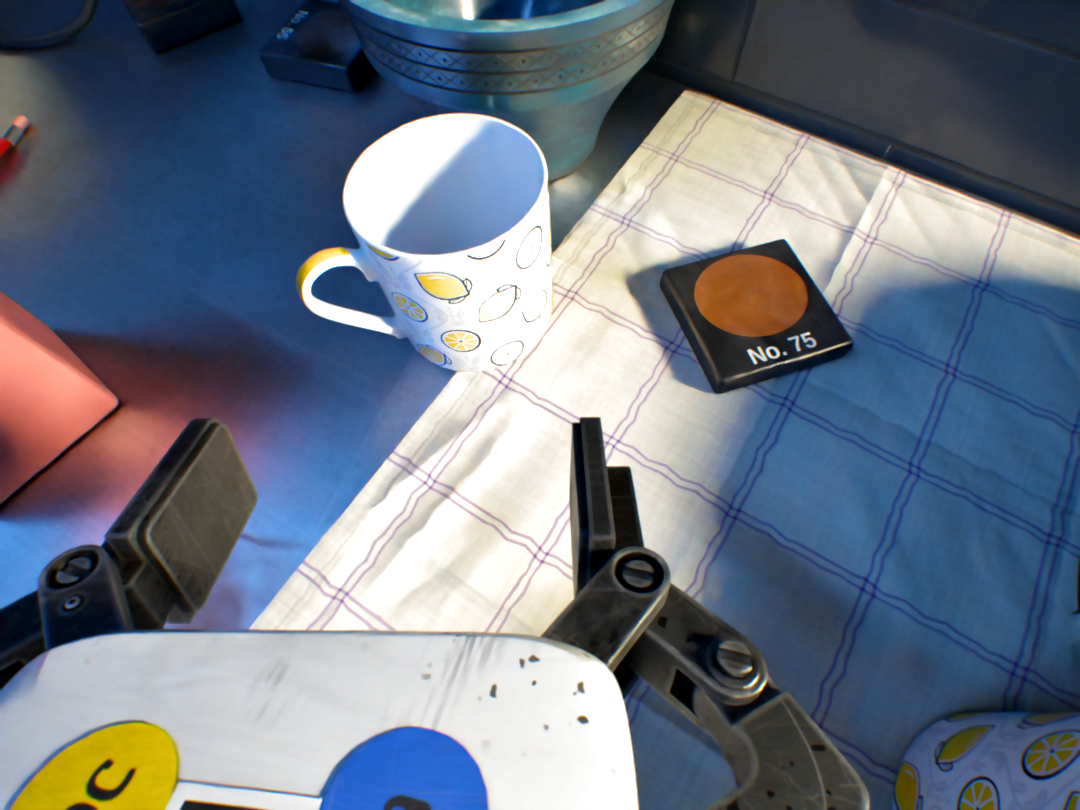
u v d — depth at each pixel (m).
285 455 0.264
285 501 0.254
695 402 0.269
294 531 0.248
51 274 0.318
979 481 0.248
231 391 0.280
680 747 0.207
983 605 0.225
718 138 0.351
